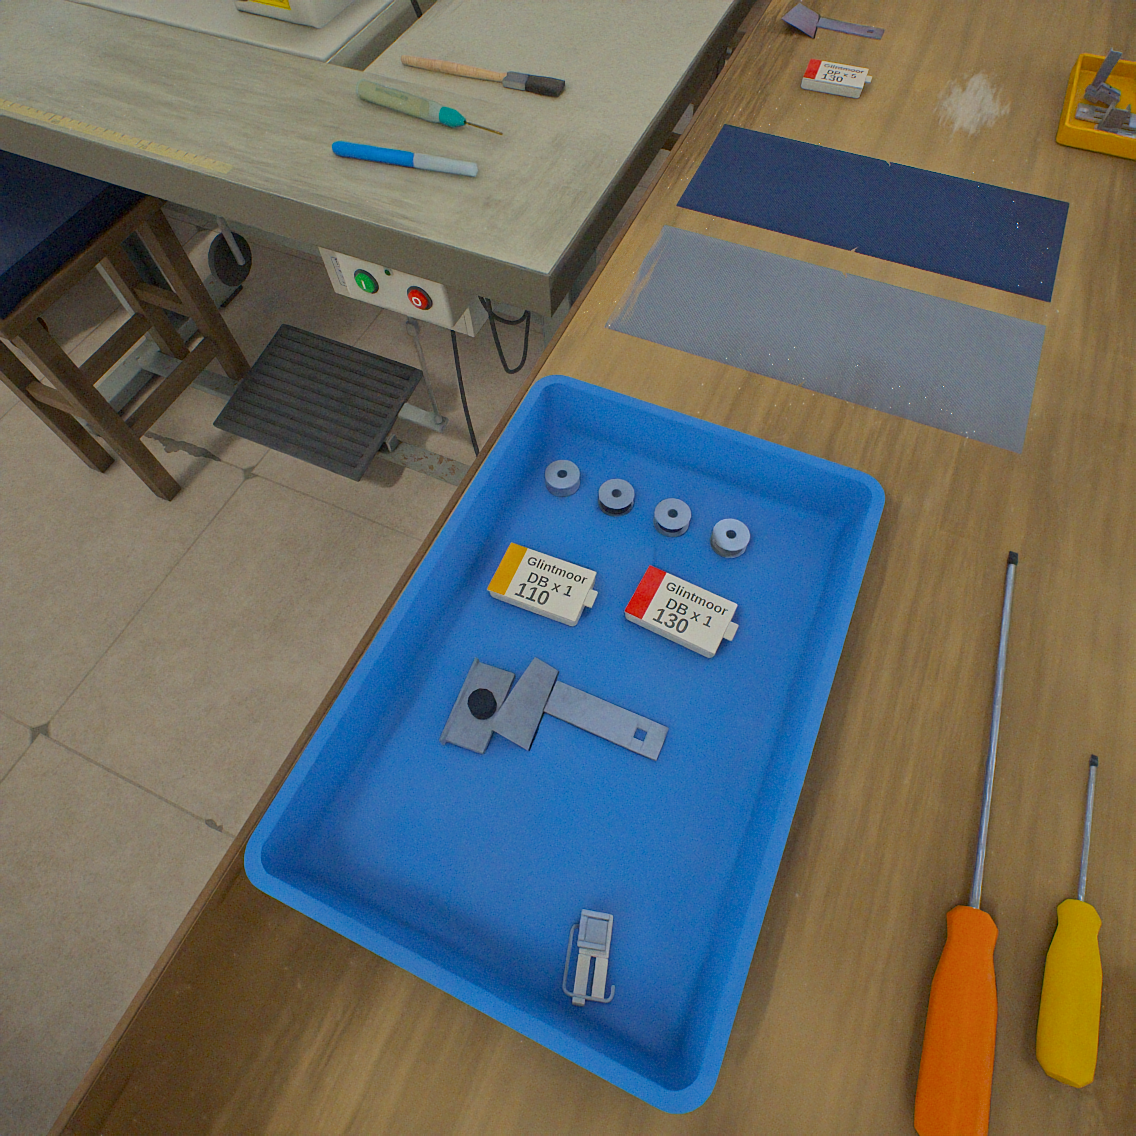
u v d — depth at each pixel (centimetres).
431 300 61.5
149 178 63.1
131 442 122.3
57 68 68.3
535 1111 29.0
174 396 128.2
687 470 43.2
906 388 46.9
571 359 48.8
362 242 58.4
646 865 33.1
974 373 47.4
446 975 27.9
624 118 62.4
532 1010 27.9
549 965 31.2
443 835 33.9
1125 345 48.3
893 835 33.8
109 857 104.9
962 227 54.4
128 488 136.9
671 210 56.2
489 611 39.5
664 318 50.4
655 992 30.6
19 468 139.7
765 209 55.9
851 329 49.5
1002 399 46.2
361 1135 28.8
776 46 67.5
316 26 69.9
